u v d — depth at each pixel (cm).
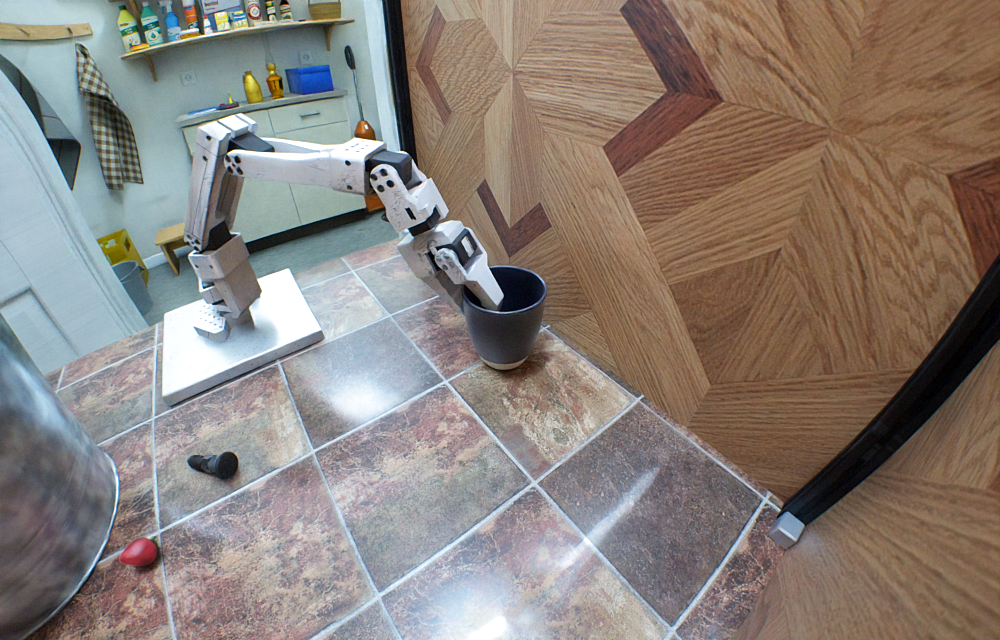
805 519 24.4
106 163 156.1
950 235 13.4
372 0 87.4
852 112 15.1
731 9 17.4
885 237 16.3
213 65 176.1
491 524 27.1
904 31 11.3
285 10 178.2
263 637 20.3
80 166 154.3
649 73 23.3
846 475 21.2
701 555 25.0
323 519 26.9
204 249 34.9
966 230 12.6
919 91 12.0
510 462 31.2
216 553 24.2
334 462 30.8
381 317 46.6
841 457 21.2
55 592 18.4
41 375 21.6
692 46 20.2
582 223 34.5
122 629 18.8
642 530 26.6
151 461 29.6
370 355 41.2
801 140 17.9
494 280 35.8
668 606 22.4
